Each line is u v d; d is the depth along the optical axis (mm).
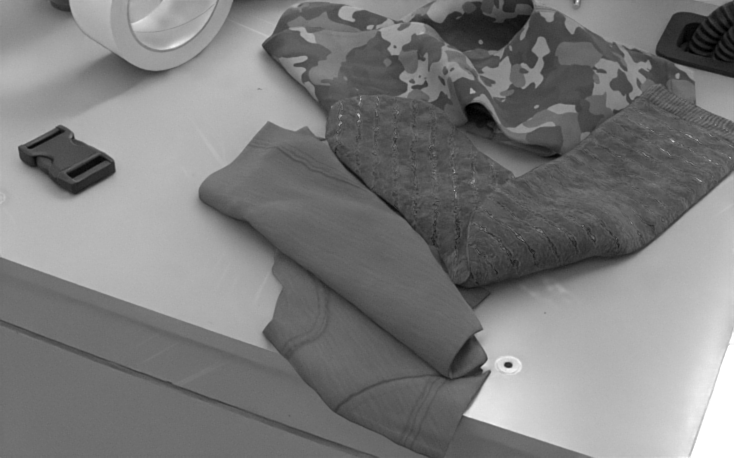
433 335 649
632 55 869
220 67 881
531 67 848
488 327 682
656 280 713
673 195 761
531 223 706
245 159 780
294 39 873
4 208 755
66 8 939
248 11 942
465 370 649
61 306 743
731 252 733
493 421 629
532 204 723
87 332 747
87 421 804
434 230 729
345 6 897
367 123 810
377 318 669
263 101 848
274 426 724
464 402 634
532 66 848
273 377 697
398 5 952
